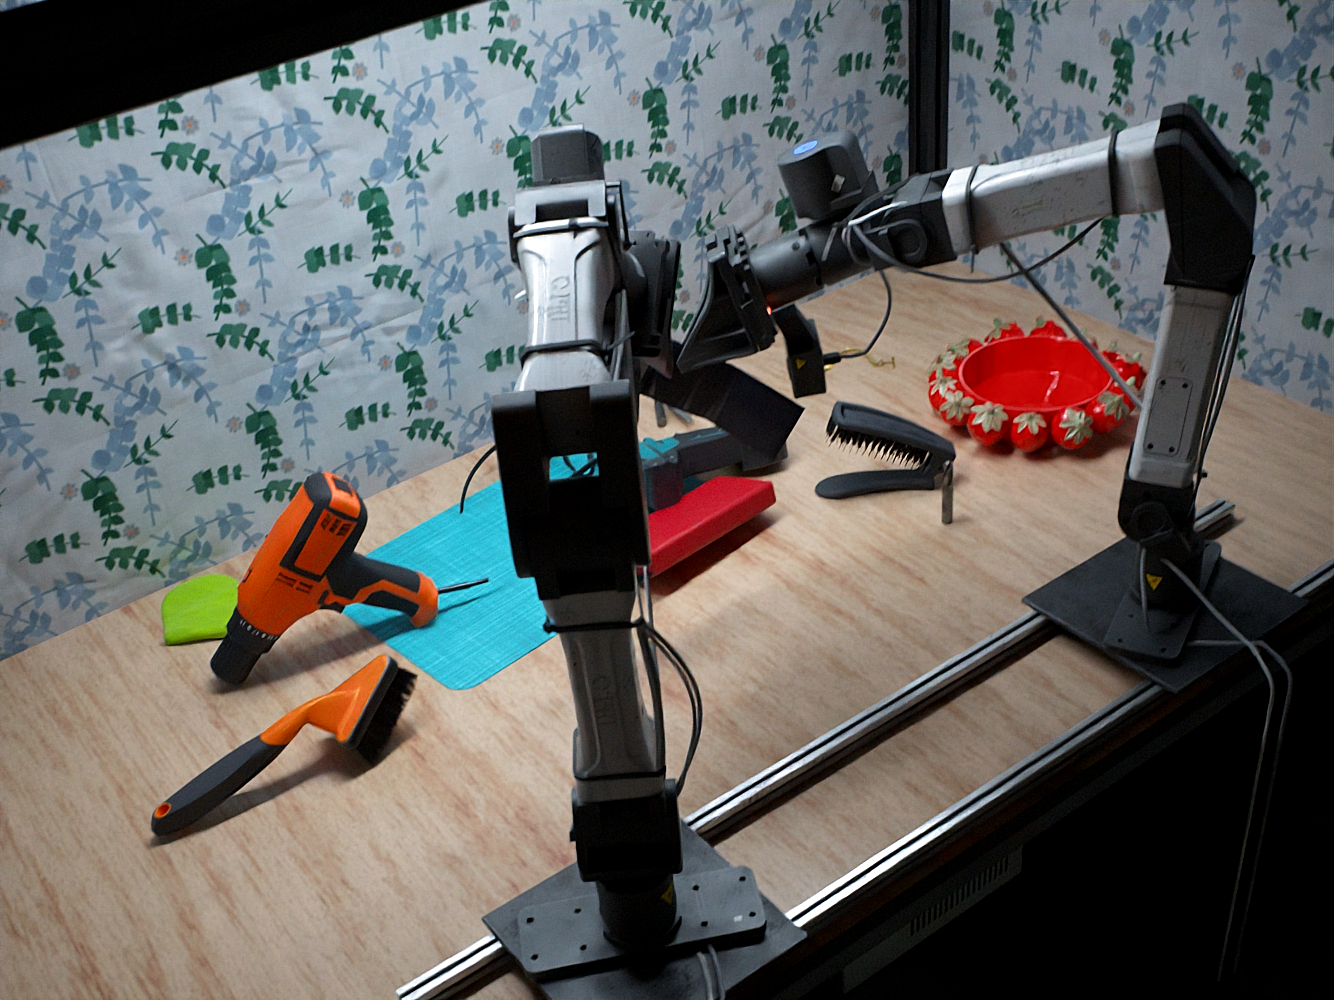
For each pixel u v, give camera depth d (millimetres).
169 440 1677
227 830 1430
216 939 1325
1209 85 1729
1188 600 1473
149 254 1570
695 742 1161
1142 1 1755
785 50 1925
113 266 1554
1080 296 2029
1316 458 1718
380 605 1606
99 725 1572
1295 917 2254
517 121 1749
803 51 1943
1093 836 2103
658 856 1199
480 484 1860
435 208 1738
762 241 2046
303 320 1705
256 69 657
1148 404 1365
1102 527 1658
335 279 1706
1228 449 1750
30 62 604
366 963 1286
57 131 622
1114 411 1741
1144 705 1411
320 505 1495
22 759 1543
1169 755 2209
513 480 976
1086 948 1955
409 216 1724
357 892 1351
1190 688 1444
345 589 1571
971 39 1995
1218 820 2102
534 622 1629
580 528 990
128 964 1313
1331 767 2482
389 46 1620
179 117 1525
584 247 1064
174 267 1592
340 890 1355
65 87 619
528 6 1692
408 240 1737
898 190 1365
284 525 1514
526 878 1343
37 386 1565
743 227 2016
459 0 697
